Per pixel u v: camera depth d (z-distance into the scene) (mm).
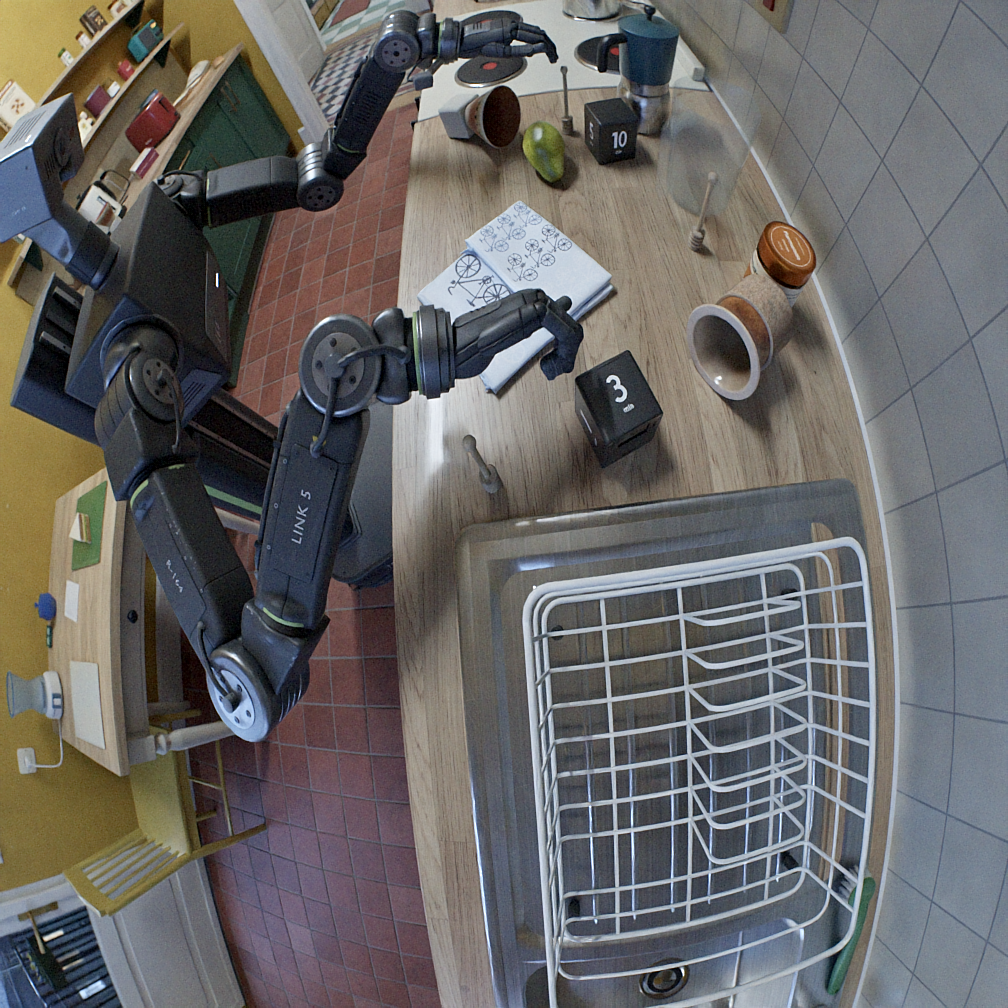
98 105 570
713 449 402
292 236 1808
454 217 503
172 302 347
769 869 306
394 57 347
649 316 436
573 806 349
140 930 808
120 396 269
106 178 841
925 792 245
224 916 1274
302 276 1723
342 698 1355
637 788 366
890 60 137
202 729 1011
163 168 913
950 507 240
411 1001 1118
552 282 445
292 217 1845
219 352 448
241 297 1682
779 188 426
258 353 1685
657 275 443
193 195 403
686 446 407
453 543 428
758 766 348
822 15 183
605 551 403
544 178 494
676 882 339
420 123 564
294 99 1621
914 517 297
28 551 724
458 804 385
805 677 354
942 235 177
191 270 400
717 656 374
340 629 1395
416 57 354
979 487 197
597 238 463
